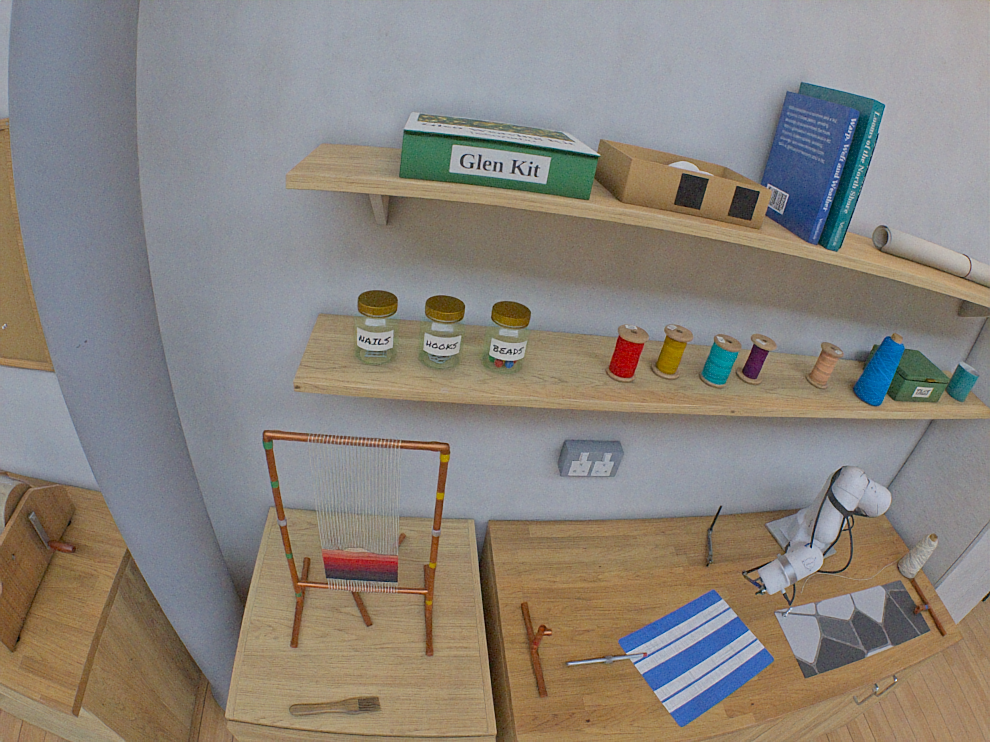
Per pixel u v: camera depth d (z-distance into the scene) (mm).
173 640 1315
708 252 1045
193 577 996
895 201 1015
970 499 1261
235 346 1035
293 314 1014
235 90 764
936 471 1431
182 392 1078
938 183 995
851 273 1113
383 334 864
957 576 1321
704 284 1086
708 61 829
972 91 858
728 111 884
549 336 1083
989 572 1449
